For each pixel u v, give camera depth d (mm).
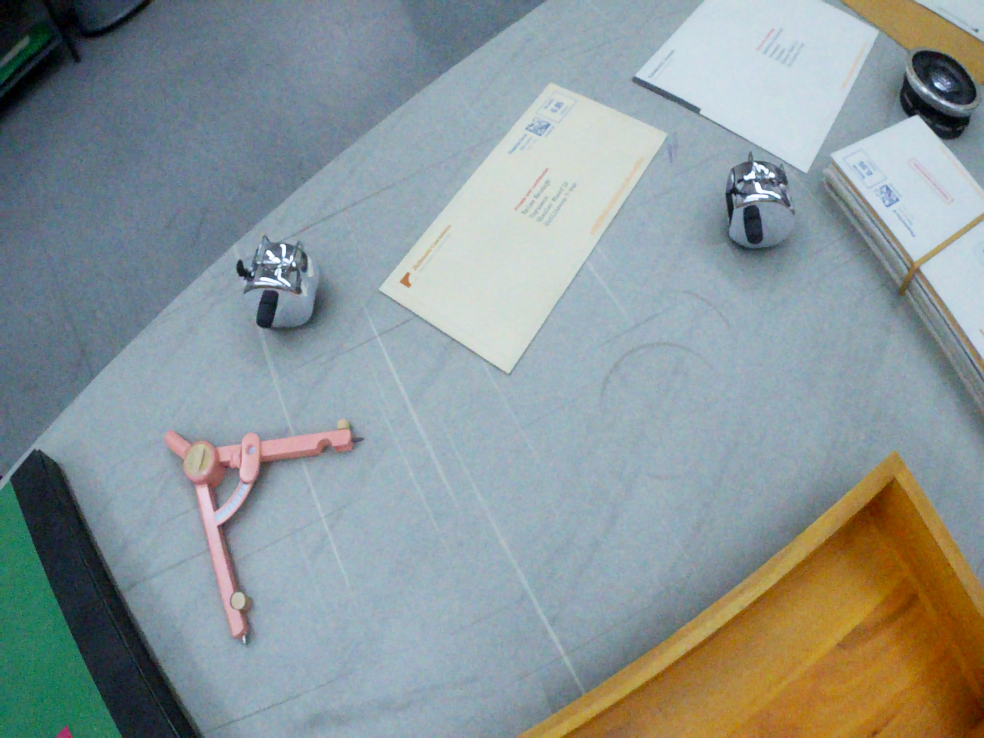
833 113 476
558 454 374
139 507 390
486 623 334
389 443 391
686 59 521
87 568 348
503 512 362
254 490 386
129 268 1601
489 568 348
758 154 463
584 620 328
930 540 271
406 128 521
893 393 360
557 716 260
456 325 422
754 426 365
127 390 435
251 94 1876
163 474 399
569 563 344
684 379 385
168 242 1621
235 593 348
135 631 347
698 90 500
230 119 1832
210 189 1693
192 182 1721
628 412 380
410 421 396
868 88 489
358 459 388
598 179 466
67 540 355
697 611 321
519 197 467
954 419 345
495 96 526
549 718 260
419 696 319
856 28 528
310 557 362
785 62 509
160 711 303
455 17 1914
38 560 351
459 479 374
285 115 1795
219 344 443
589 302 419
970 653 258
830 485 341
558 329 413
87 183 1821
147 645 345
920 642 281
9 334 1568
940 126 445
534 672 319
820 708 277
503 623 333
